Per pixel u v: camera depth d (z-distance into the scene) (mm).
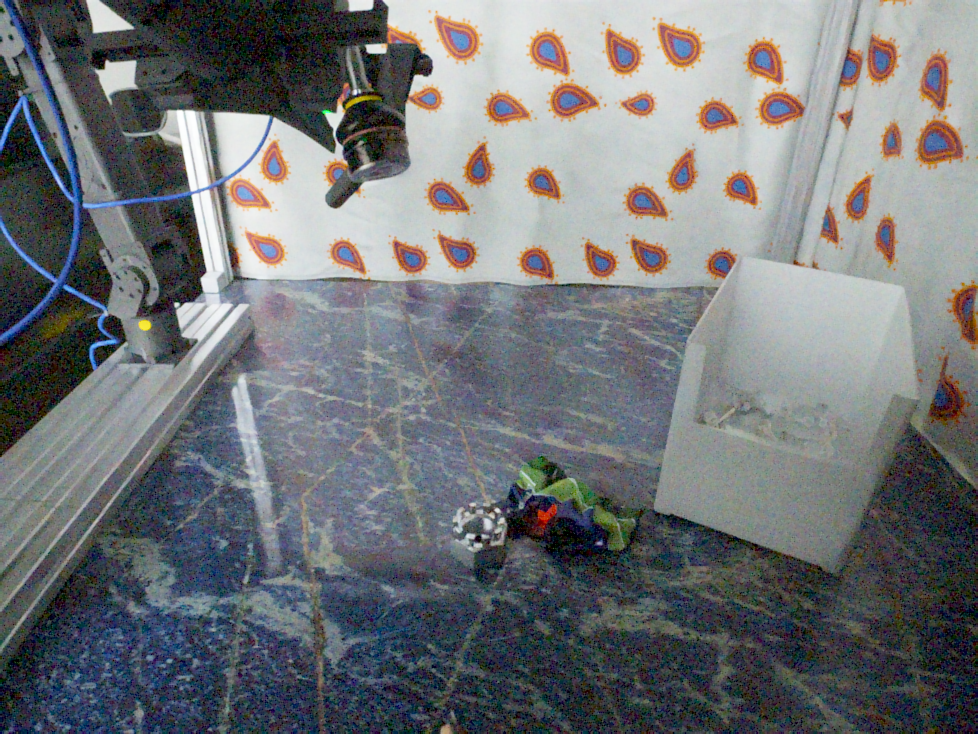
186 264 710
